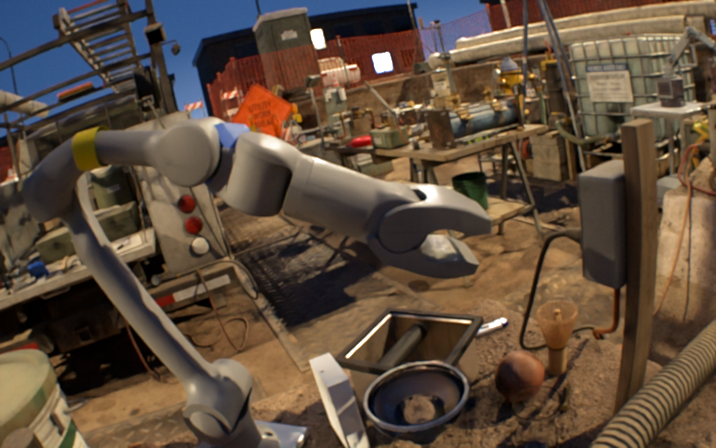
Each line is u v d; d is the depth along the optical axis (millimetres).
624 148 368
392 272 3284
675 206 1102
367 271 3395
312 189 434
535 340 708
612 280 409
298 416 672
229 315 3185
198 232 2543
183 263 2546
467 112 2625
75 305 2411
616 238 392
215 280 2422
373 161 3388
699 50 3741
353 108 3992
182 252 2533
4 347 1944
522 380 545
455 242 515
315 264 3785
